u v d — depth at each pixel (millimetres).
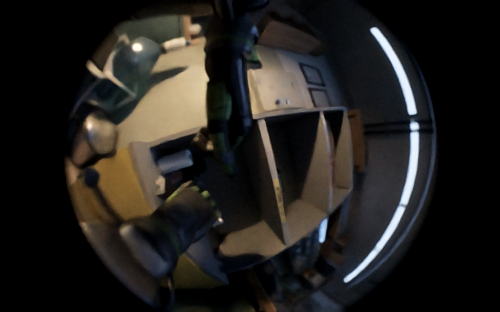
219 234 509
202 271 193
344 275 1030
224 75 86
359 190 1257
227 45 72
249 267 333
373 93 731
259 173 430
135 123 395
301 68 787
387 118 654
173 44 271
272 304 113
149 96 416
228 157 113
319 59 931
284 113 340
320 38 589
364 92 855
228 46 74
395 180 613
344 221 1315
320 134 455
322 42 596
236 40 71
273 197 366
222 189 563
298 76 776
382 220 710
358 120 731
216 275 211
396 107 469
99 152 166
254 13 55
